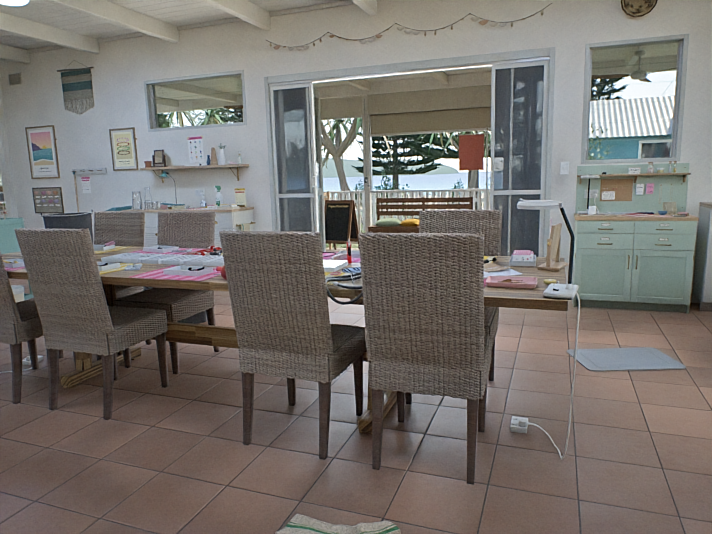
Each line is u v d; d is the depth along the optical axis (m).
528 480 2.118
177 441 2.518
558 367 3.312
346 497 2.043
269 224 6.148
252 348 2.404
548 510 1.928
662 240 4.370
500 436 2.476
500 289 2.127
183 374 3.381
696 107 4.504
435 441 2.449
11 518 1.968
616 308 4.646
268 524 1.897
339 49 5.504
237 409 2.848
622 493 2.014
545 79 4.891
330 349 2.292
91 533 1.873
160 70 6.308
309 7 5.510
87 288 2.639
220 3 4.861
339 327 2.653
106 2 5.136
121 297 3.712
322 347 2.257
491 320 2.729
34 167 7.267
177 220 3.756
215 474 2.227
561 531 1.813
